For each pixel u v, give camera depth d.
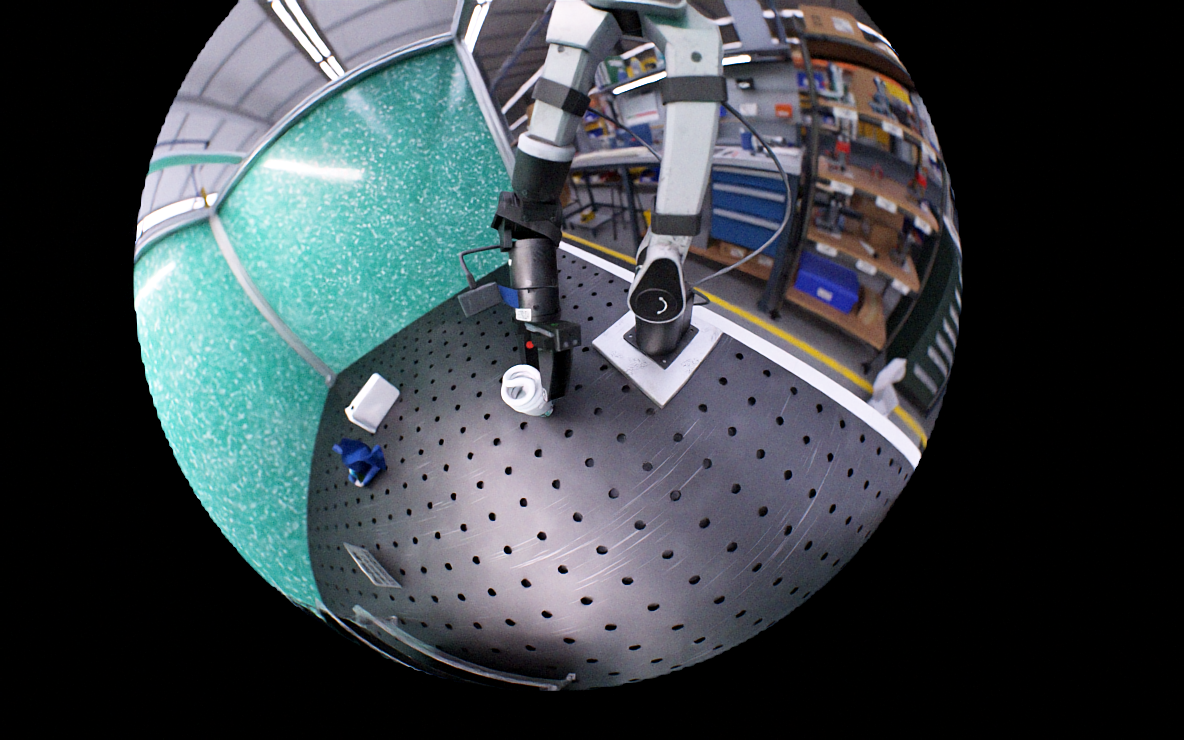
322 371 0.479
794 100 0.471
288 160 0.271
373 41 2.207
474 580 0.085
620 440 0.223
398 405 0.361
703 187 0.132
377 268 0.530
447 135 0.497
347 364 0.551
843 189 0.300
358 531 0.115
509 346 0.417
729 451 0.144
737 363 0.221
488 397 0.331
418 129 0.450
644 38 0.106
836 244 0.421
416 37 2.973
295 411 0.285
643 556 0.090
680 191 0.142
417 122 0.440
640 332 0.269
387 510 0.165
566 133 0.165
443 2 2.114
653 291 0.192
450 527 0.152
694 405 0.210
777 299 0.945
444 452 0.257
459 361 0.425
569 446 0.229
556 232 0.241
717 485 0.122
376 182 0.448
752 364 0.207
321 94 0.241
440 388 0.375
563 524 0.146
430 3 1.968
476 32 1.719
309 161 0.315
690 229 0.155
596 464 0.199
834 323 0.493
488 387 0.349
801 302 0.682
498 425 0.282
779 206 0.660
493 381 0.357
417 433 0.295
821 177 0.384
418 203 0.532
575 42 0.097
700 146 0.113
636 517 0.131
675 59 0.082
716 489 0.119
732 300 1.126
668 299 0.190
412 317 0.637
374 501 0.176
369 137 0.389
